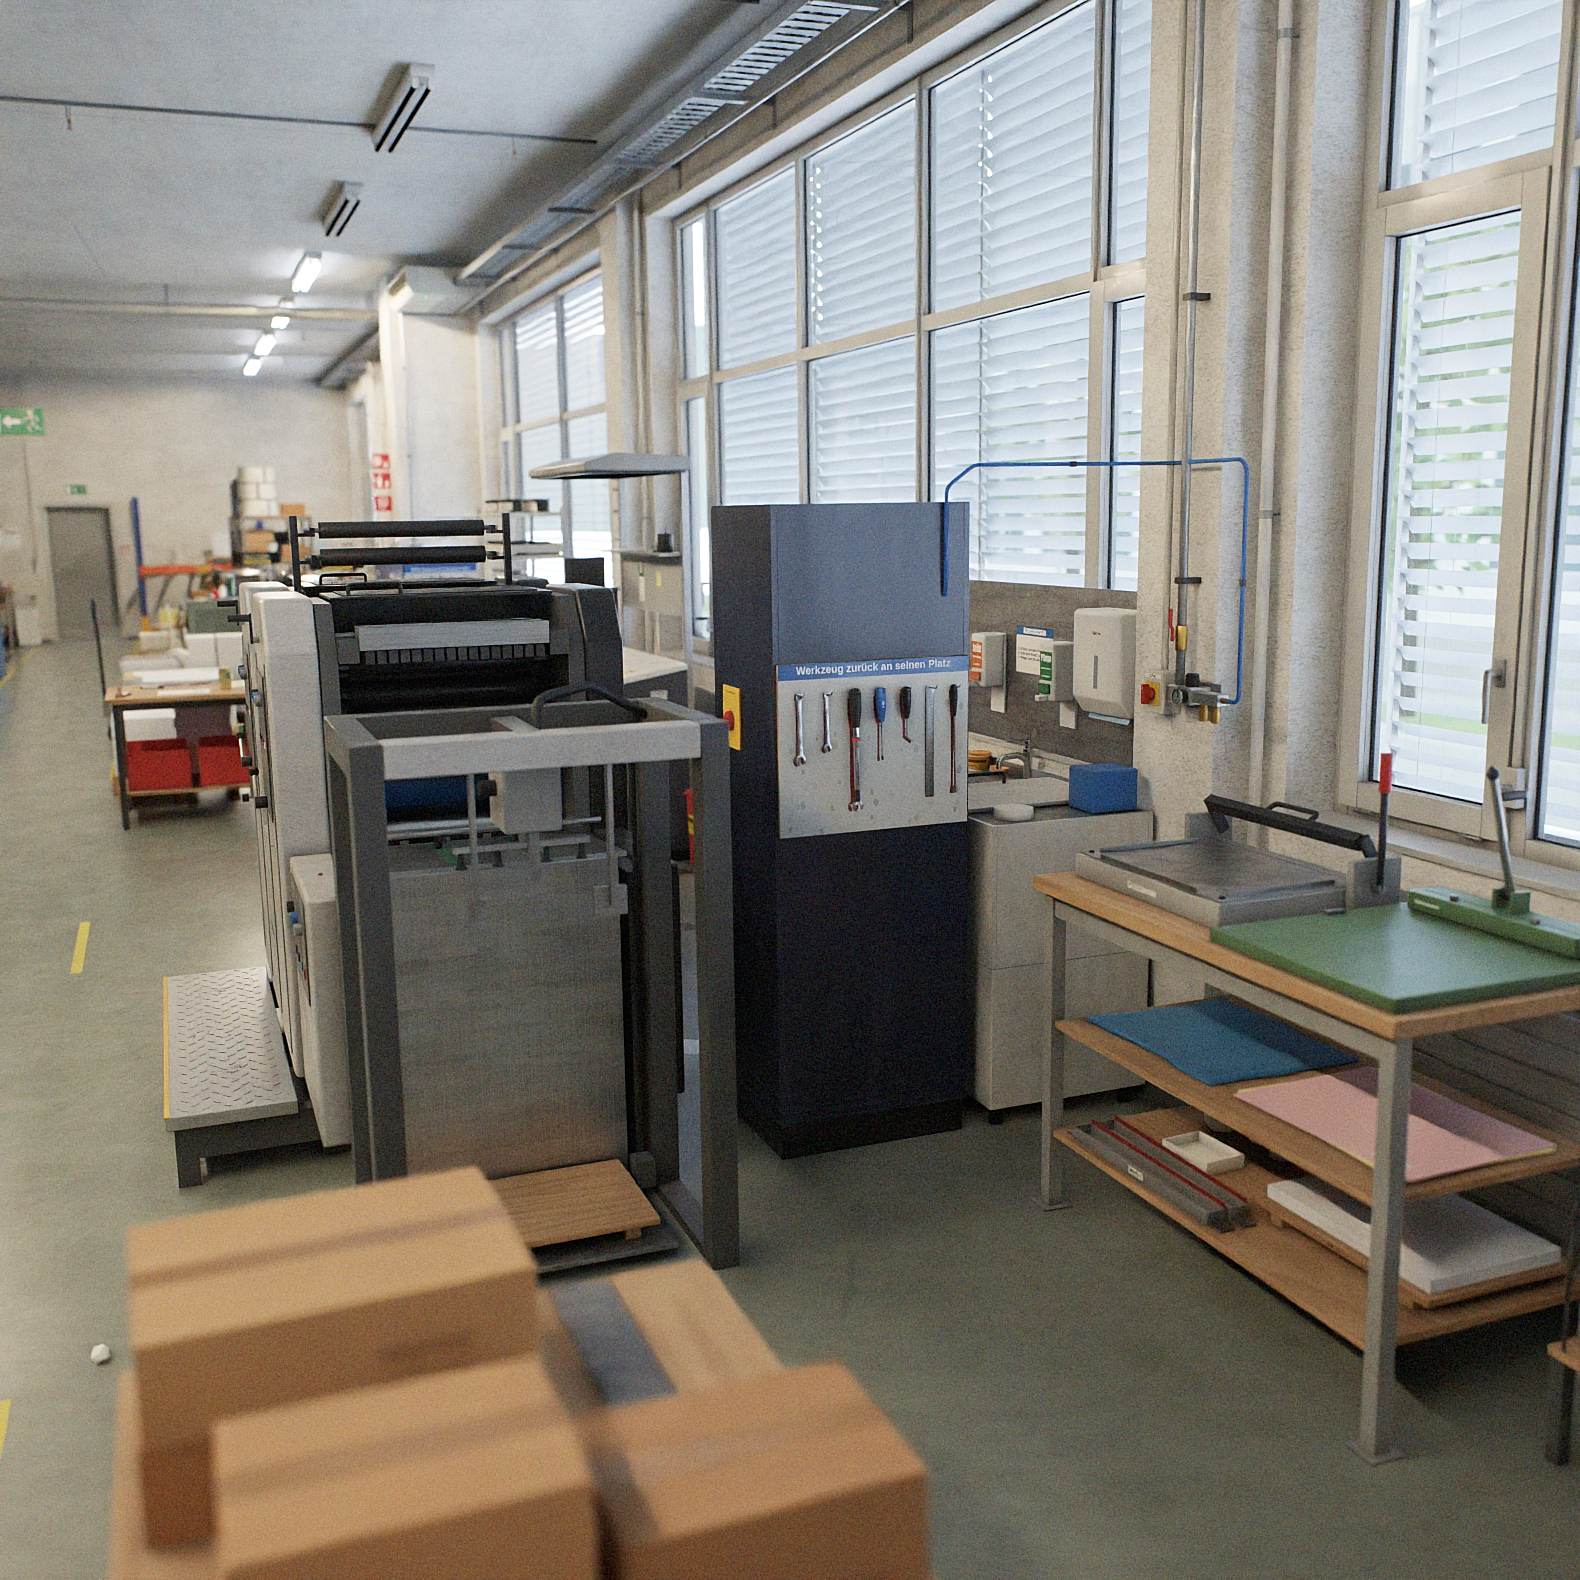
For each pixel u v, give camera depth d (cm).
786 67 740.8
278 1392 170.7
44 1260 397.7
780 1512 148.8
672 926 420.7
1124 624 493.3
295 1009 452.6
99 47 745.1
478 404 1499.2
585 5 693.2
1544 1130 334.4
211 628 1556.4
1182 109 435.2
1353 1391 330.3
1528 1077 358.7
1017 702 583.8
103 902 770.3
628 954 427.5
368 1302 173.2
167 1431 166.6
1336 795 451.1
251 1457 142.7
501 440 1484.7
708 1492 151.2
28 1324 366.1
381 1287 175.9
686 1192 424.5
